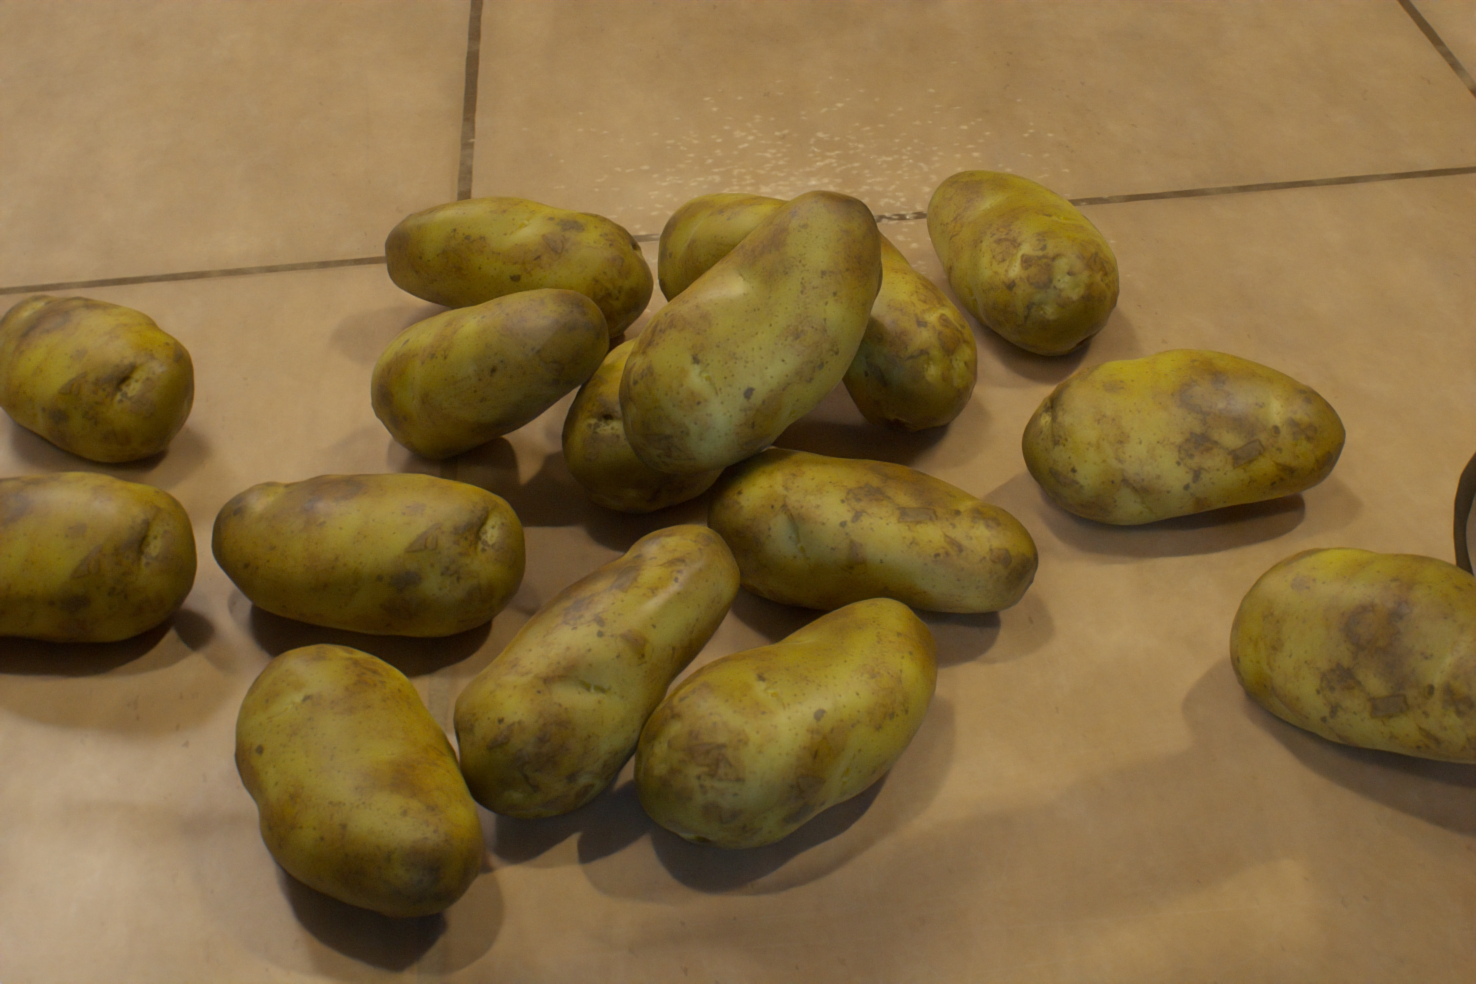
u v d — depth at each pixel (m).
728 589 0.685
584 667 0.647
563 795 0.646
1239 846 0.648
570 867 0.649
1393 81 1.077
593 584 0.673
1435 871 0.635
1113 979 0.606
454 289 0.873
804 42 1.133
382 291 0.936
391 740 0.638
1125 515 0.767
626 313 0.869
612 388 0.776
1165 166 1.009
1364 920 0.620
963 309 0.910
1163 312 0.904
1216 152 1.019
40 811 0.671
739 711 0.636
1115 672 0.717
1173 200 0.982
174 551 0.728
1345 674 0.654
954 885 0.639
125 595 0.718
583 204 0.995
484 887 0.643
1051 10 1.157
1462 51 1.103
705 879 0.644
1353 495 0.794
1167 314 0.902
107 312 0.835
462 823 0.618
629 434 0.744
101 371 0.804
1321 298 0.909
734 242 0.777
